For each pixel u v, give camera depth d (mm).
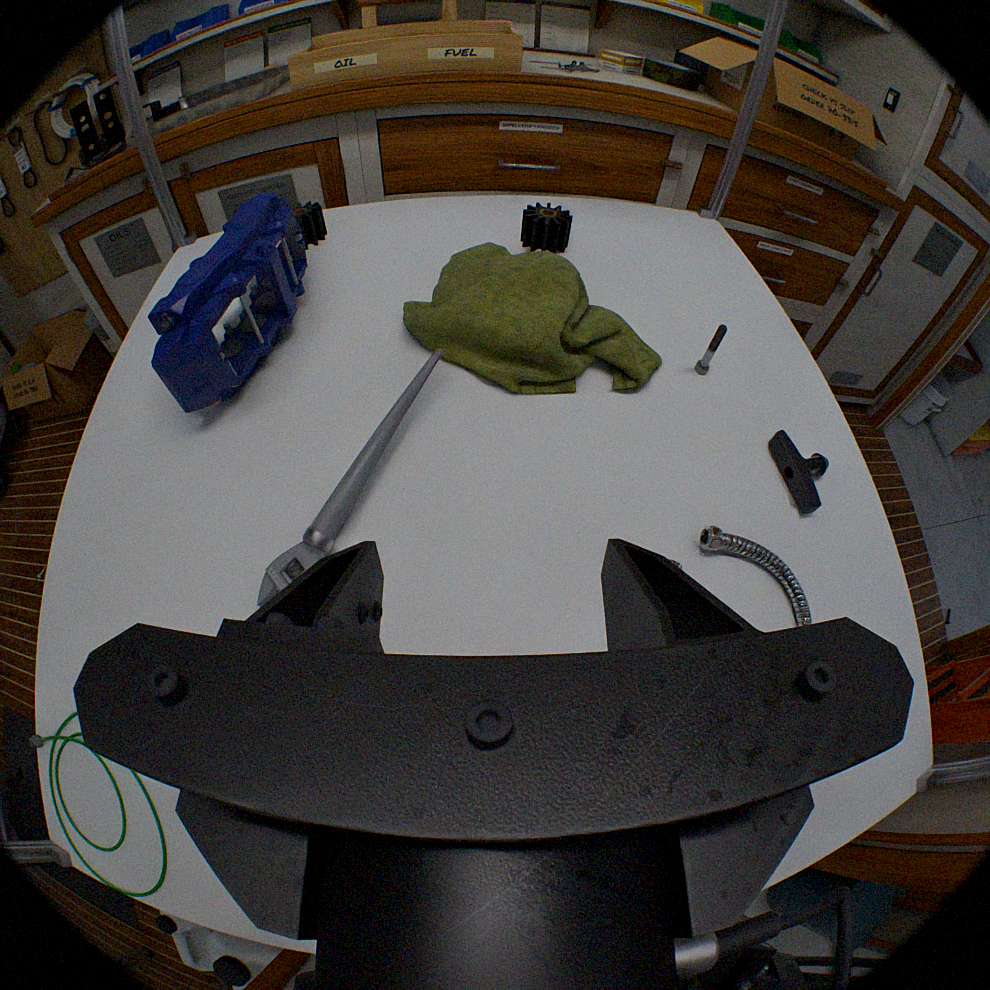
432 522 372
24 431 1224
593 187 730
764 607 346
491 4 651
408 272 524
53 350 1037
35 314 1162
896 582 357
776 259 852
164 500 367
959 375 1210
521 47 497
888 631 331
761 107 554
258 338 408
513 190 742
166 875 201
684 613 100
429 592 345
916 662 313
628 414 433
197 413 415
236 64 660
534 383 435
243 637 52
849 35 429
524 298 423
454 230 575
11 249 815
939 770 230
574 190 737
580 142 643
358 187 696
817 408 459
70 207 506
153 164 422
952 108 297
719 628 92
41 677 262
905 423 1438
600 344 440
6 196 601
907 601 346
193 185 598
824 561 367
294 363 448
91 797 219
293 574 331
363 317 482
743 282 567
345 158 636
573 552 365
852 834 235
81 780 224
